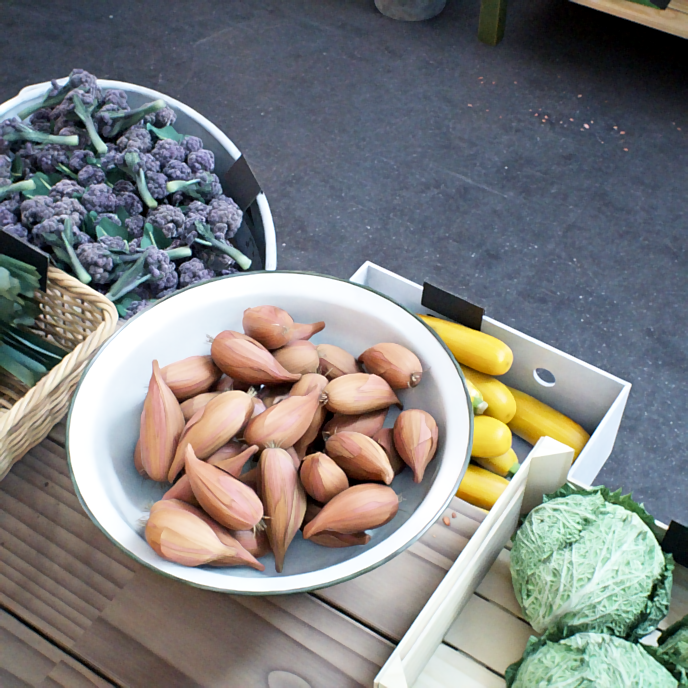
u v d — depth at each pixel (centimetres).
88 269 149.0
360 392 101.7
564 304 235.9
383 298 111.0
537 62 295.2
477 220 253.7
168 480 99.6
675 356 226.0
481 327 150.9
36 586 107.8
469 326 151.7
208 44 301.6
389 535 98.1
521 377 152.8
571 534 96.1
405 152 270.1
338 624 105.0
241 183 171.3
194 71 293.3
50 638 104.8
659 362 225.0
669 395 219.2
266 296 113.0
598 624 94.9
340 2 315.3
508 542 109.9
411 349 108.4
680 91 286.3
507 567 108.0
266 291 112.9
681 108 281.5
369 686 100.9
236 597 107.0
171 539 90.3
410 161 267.8
